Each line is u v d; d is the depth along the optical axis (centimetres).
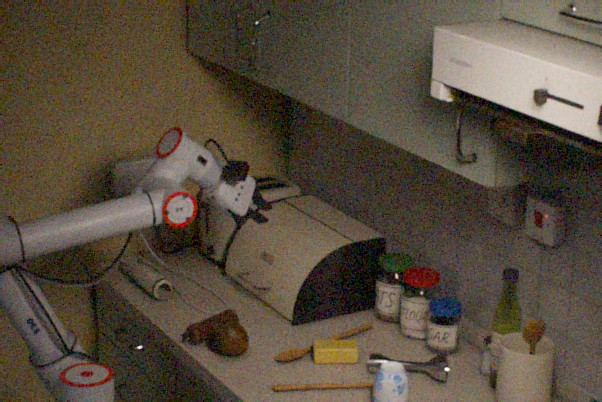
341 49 297.2
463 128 262.8
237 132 381.3
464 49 233.8
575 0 230.1
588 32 228.5
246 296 349.4
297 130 384.0
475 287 321.0
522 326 307.5
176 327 330.5
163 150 304.5
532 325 275.6
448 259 329.0
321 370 309.7
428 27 267.9
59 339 306.7
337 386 300.5
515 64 222.5
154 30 359.8
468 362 315.1
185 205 295.0
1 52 340.3
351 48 293.6
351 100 296.7
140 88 362.4
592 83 207.2
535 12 239.5
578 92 210.3
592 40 227.9
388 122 285.3
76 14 347.5
